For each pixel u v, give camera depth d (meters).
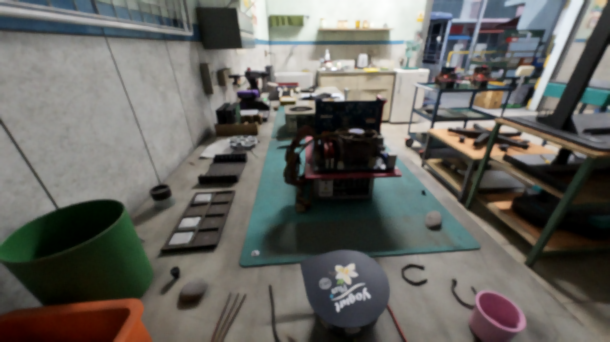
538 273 1.365
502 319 0.307
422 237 0.452
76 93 0.409
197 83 0.912
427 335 0.301
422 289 0.358
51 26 0.373
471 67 9.740
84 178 0.416
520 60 6.360
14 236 0.288
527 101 4.886
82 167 0.413
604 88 1.746
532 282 0.368
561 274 1.360
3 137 0.306
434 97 5.994
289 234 0.460
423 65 7.641
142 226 0.487
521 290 0.356
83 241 0.359
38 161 0.345
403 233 0.461
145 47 0.604
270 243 0.440
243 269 0.391
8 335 0.260
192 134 0.848
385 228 0.474
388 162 0.492
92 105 0.439
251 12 2.189
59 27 0.386
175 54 0.754
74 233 0.348
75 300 0.286
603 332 1.089
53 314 0.259
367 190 0.556
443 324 0.313
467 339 0.297
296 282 0.369
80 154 0.411
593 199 1.212
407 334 0.302
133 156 0.541
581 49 4.167
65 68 0.392
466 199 2.020
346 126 0.606
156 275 0.382
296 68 3.889
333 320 0.260
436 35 7.079
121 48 0.520
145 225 0.489
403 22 3.719
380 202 0.553
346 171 0.500
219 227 0.470
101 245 0.285
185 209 0.522
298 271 0.387
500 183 2.037
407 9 3.643
